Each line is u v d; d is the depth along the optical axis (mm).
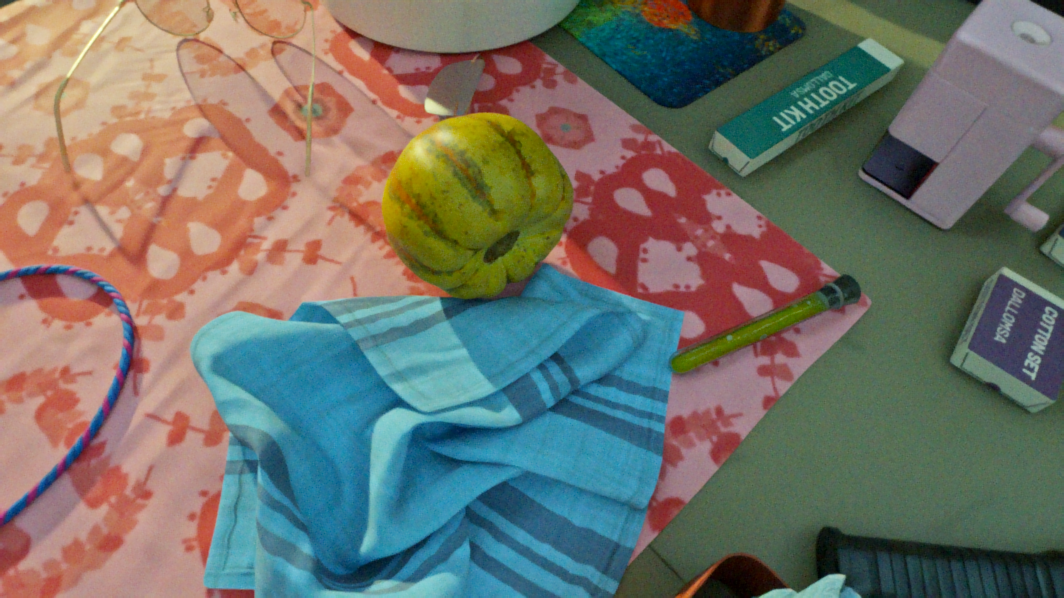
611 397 341
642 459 315
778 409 346
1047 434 347
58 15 472
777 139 424
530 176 311
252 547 294
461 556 276
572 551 301
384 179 409
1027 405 351
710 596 297
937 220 413
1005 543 316
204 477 310
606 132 441
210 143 416
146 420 322
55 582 282
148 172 402
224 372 296
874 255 403
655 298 376
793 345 365
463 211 297
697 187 421
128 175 400
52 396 325
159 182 398
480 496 311
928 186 404
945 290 392
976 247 411
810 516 318
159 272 366
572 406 329
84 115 423
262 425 276
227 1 490
